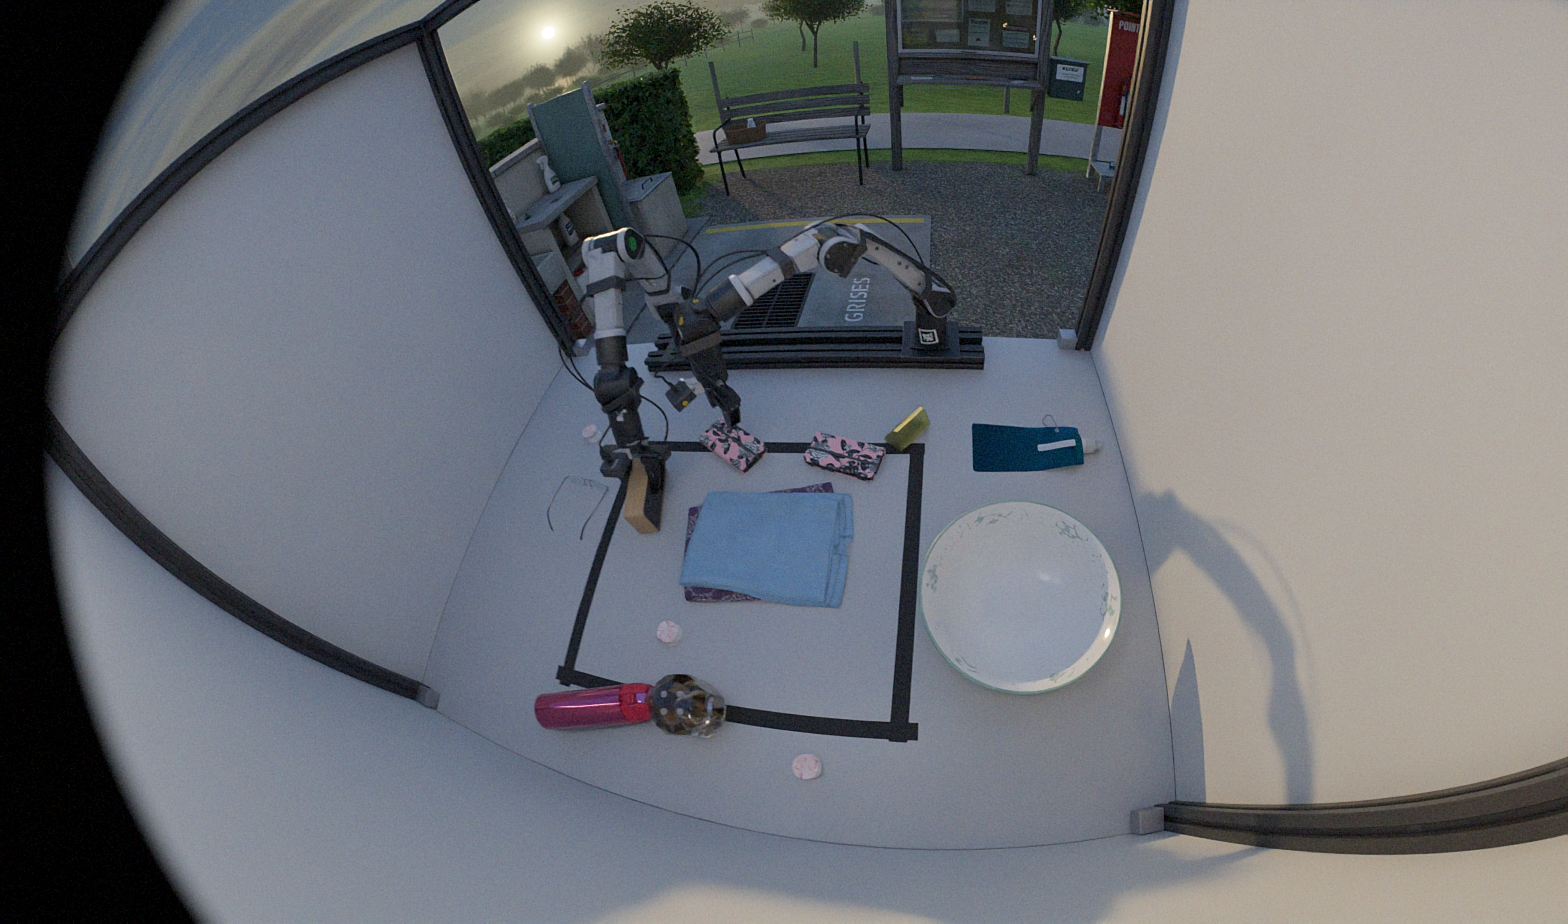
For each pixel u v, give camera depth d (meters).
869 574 0.770
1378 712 0.219
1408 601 0.219
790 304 2.614
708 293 0.682
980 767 0.571
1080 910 0.238
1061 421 0.955
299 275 0.330
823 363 1.061
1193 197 0.560
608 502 0.867
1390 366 0.256
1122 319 0.879
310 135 0.258
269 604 0.267
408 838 0.119
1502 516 0.138
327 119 0.280
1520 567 0.116
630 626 0.708
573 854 0.237
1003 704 0.628
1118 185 0.747
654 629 0.707
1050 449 0.900
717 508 0.829
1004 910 0.260
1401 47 0.143
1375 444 0.277
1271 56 0.310
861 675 0.666
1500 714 0.099
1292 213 0.359
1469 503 0.171
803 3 9.791
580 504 0.864
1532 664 0.086
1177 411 0.667
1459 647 0.156
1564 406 0.087
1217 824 0.358
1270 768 0.335
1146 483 0.776
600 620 0.712
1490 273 0.138
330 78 0.236
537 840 0.233
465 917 0.084
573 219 2.545
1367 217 0.255
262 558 0.269
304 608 0.341
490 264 0.825
